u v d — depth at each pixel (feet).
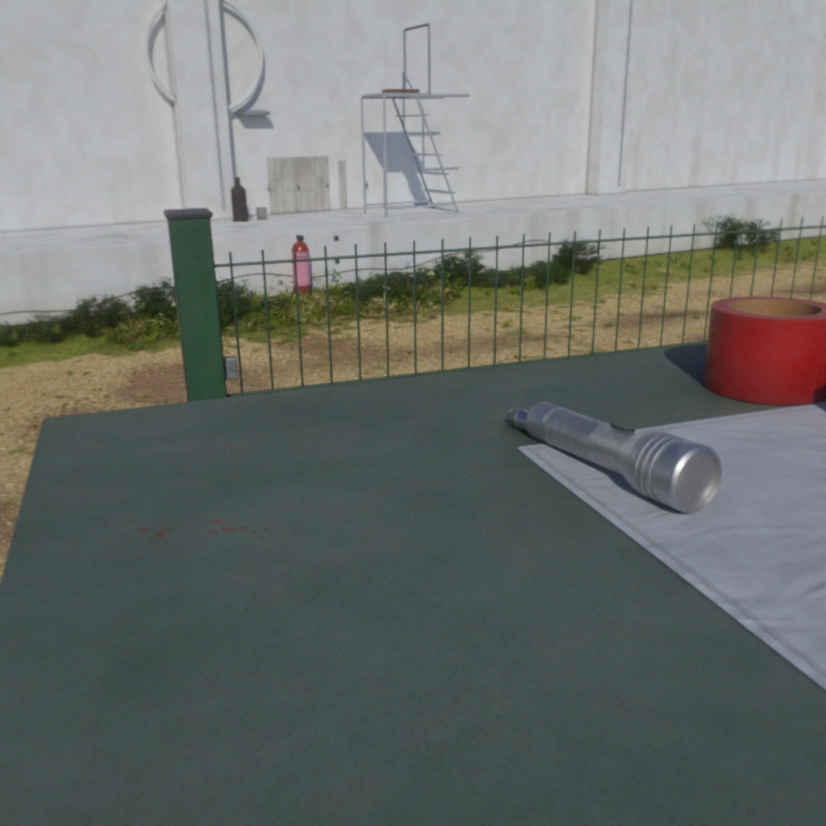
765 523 1.635
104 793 0.998
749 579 1.436
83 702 1.159
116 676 1.213
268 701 1.155
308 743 1.075
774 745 1.056
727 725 1.093
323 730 1.097
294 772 1.026
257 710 1.137
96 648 1.280
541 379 2.605
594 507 1.717
